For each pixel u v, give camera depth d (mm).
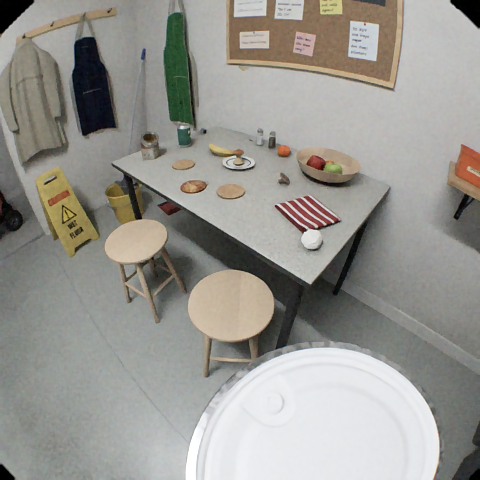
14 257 1647
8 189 2313
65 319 1286
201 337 1266
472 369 1008
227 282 952
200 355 1191
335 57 843
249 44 1053
